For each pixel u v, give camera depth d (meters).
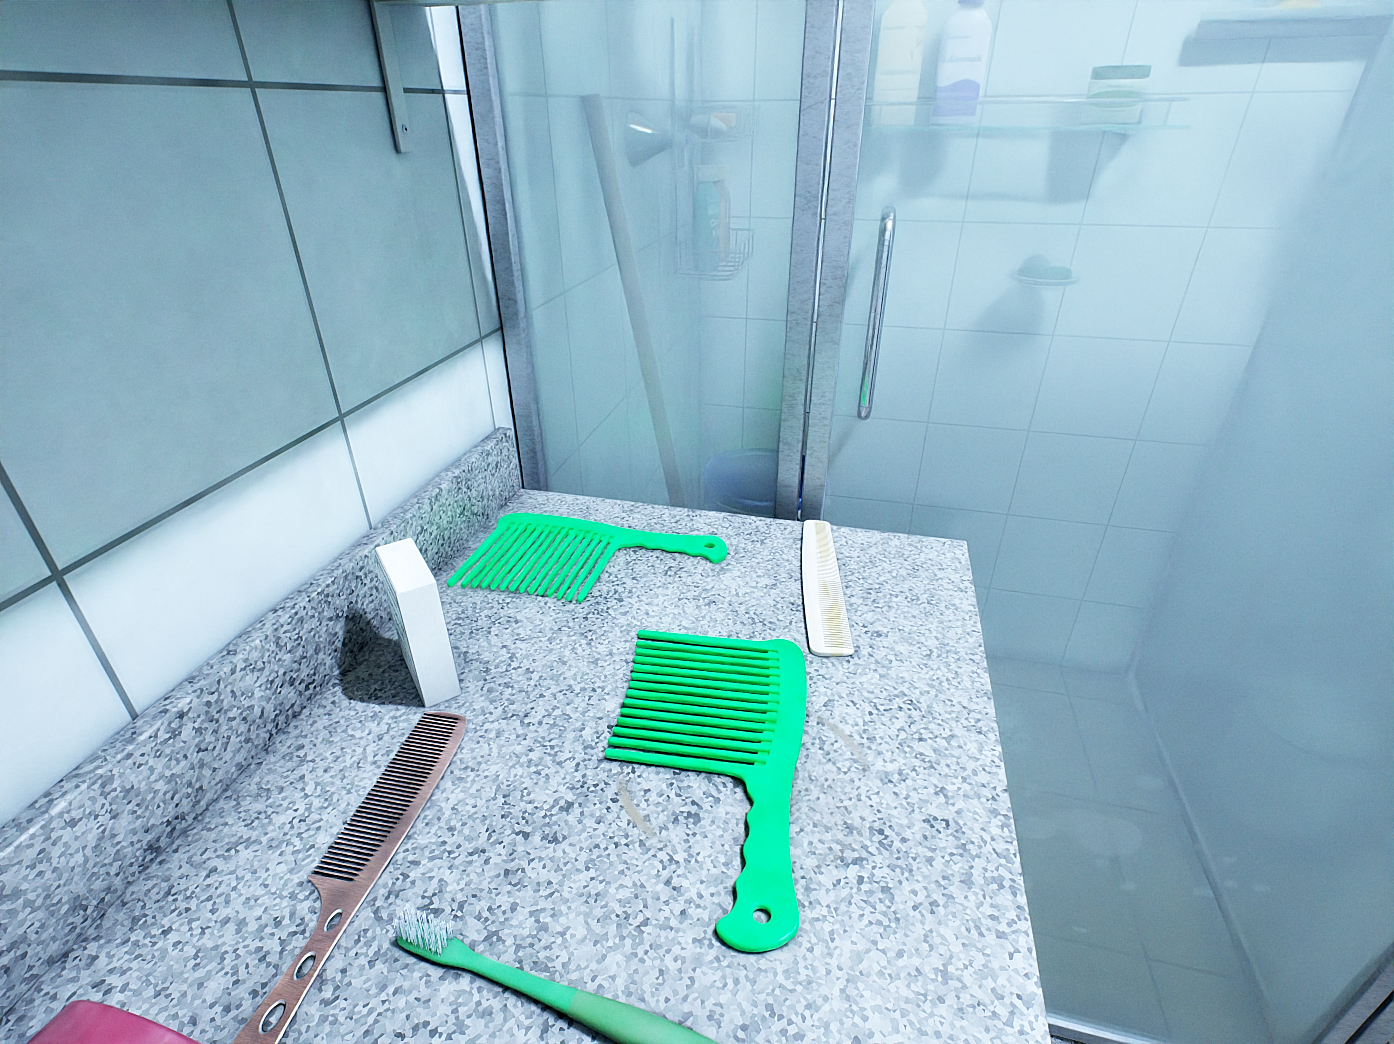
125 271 0.340
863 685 0.483
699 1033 0.302
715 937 0.337
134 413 0.353
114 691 0.359
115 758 0.347
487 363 0.679
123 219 0.337
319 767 0.427
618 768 0.424
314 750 0.439
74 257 0.318
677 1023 0.305
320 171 0.451
